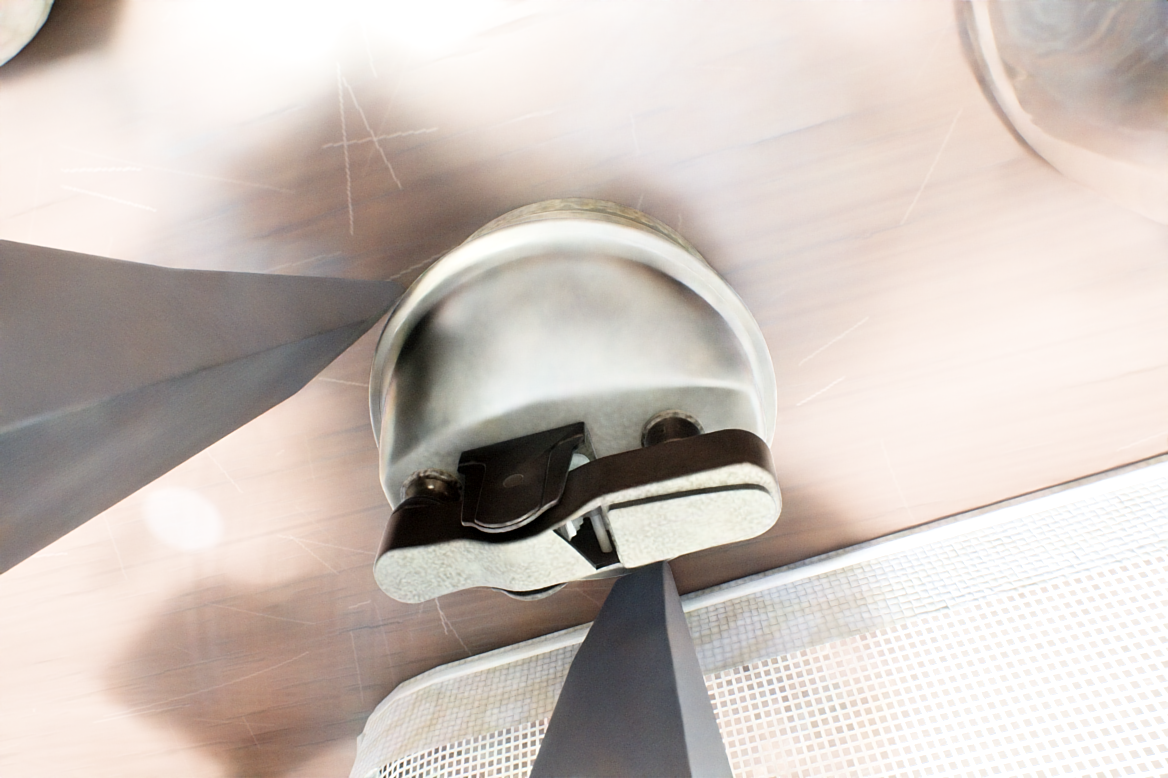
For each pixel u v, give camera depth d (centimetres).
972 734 10.7
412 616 15.1
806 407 12.6
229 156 11.0
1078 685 15.3
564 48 10.2
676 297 9.0
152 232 11.6
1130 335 11.8
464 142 10.8
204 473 13.7
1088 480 12.9
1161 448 12.7
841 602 12.8
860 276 11.5
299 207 11.3
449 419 9.3
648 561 7.9
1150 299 11.5
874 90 10.3
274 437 13.3
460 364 9.2
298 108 10.7
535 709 13.6
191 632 15.5
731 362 8.9
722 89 10.3
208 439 8.4
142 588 15.0
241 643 15.6
